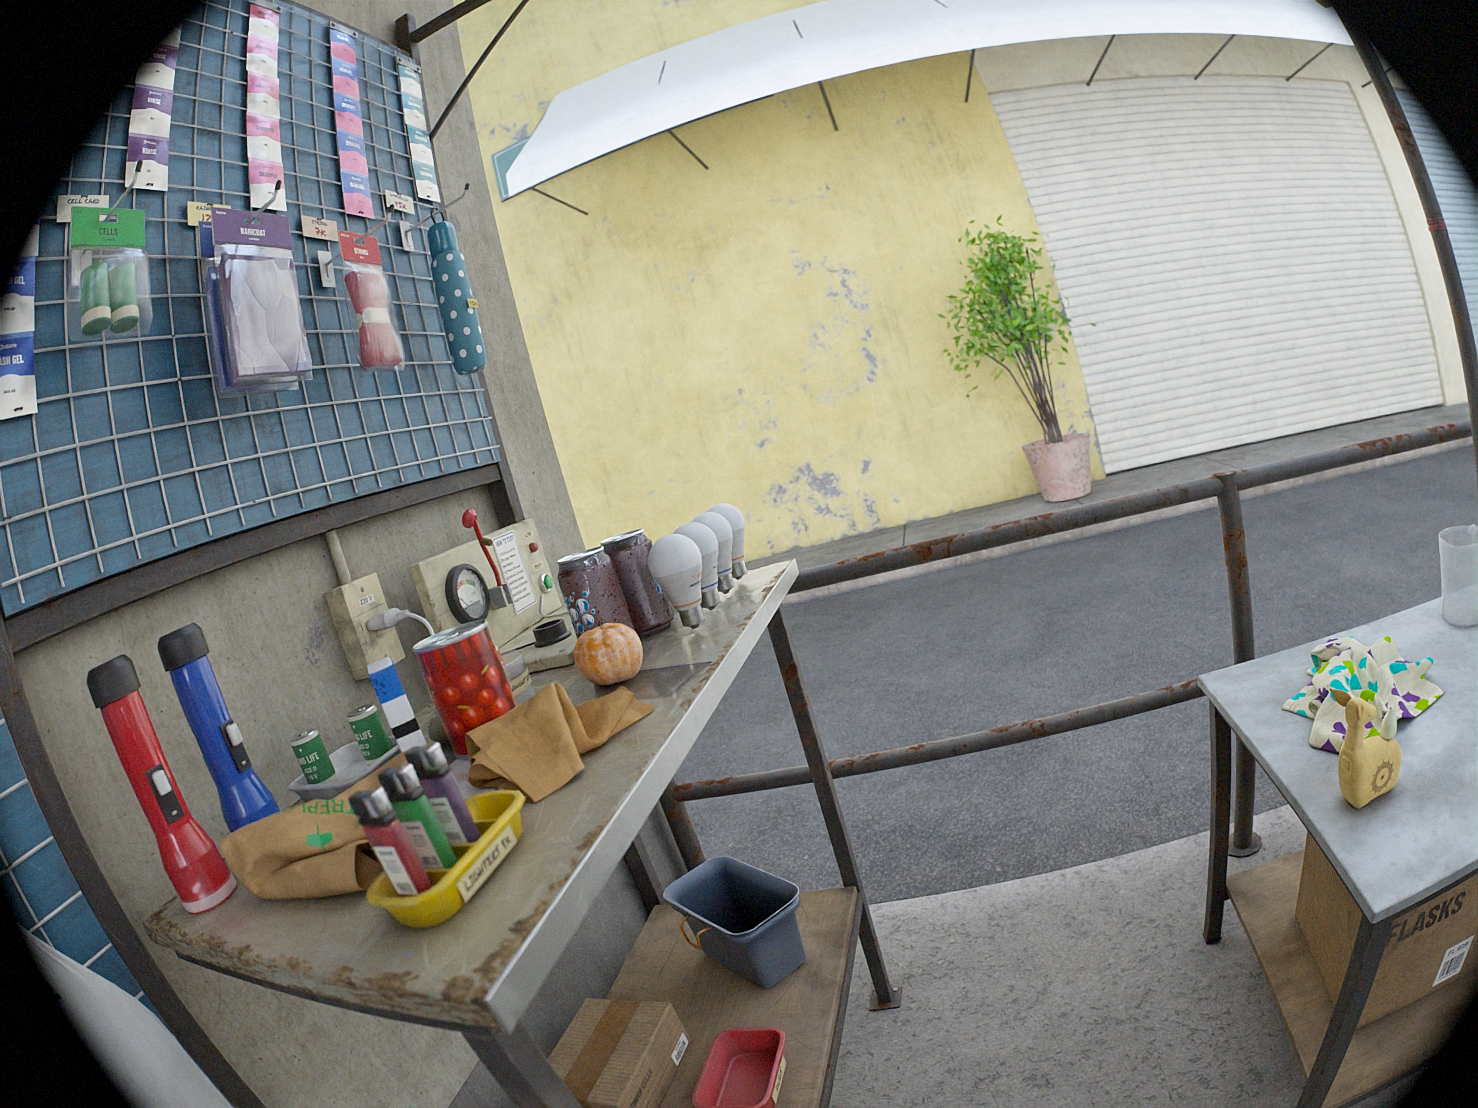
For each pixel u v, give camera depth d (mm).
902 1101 1014
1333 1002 683
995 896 1499
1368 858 507
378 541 912
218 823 558
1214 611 2557
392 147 937
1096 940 1243
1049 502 4817
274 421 694
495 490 1193
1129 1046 950
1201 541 3432
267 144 648
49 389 382
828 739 2597
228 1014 475
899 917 1537
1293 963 811
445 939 339
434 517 1045
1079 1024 1049
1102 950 1209
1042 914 1383
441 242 938
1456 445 3388
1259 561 2879
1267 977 819
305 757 596
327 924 369
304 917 381
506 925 344
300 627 744
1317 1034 657
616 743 572
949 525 4993
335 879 392
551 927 348
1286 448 4366
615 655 705
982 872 1604
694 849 1534
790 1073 812
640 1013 886
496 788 538
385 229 925
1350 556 2524
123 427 478
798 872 1838
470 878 377
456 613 915
